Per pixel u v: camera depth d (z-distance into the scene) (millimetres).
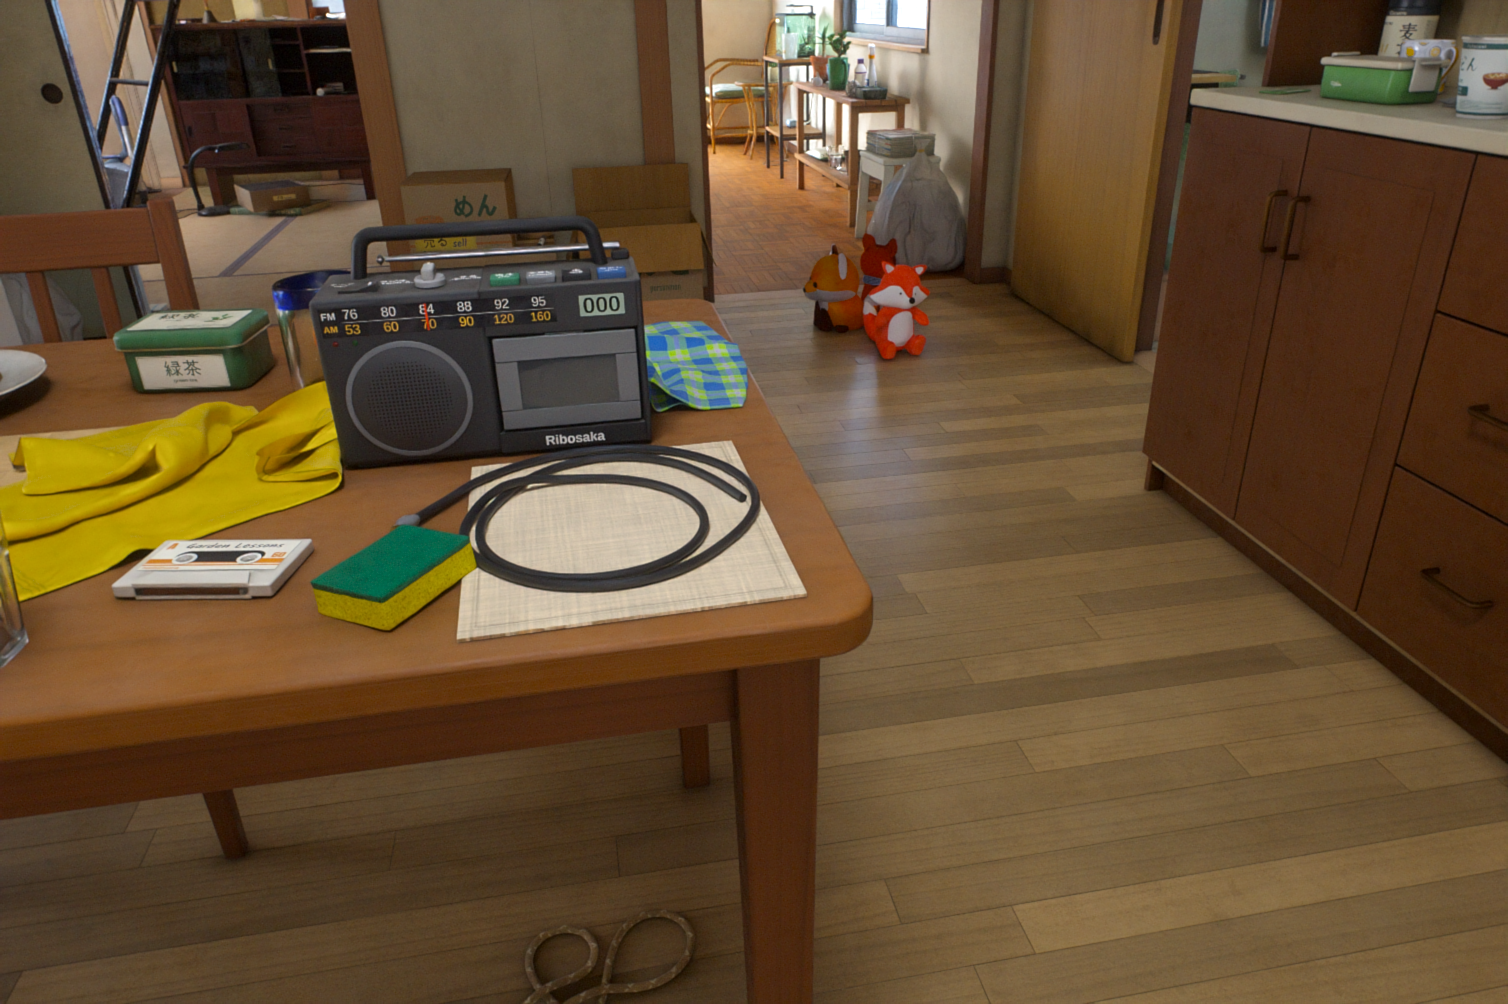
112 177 5677
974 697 1693
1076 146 3308
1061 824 1432
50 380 1046
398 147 3474
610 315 810
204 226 5472
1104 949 1245
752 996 809
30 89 3233
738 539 703
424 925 1299
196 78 5958
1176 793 1482
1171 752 1561
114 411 961
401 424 814
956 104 4380
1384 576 1648
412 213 3282
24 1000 1213
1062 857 1378
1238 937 1256
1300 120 1723
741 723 680
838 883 1346
